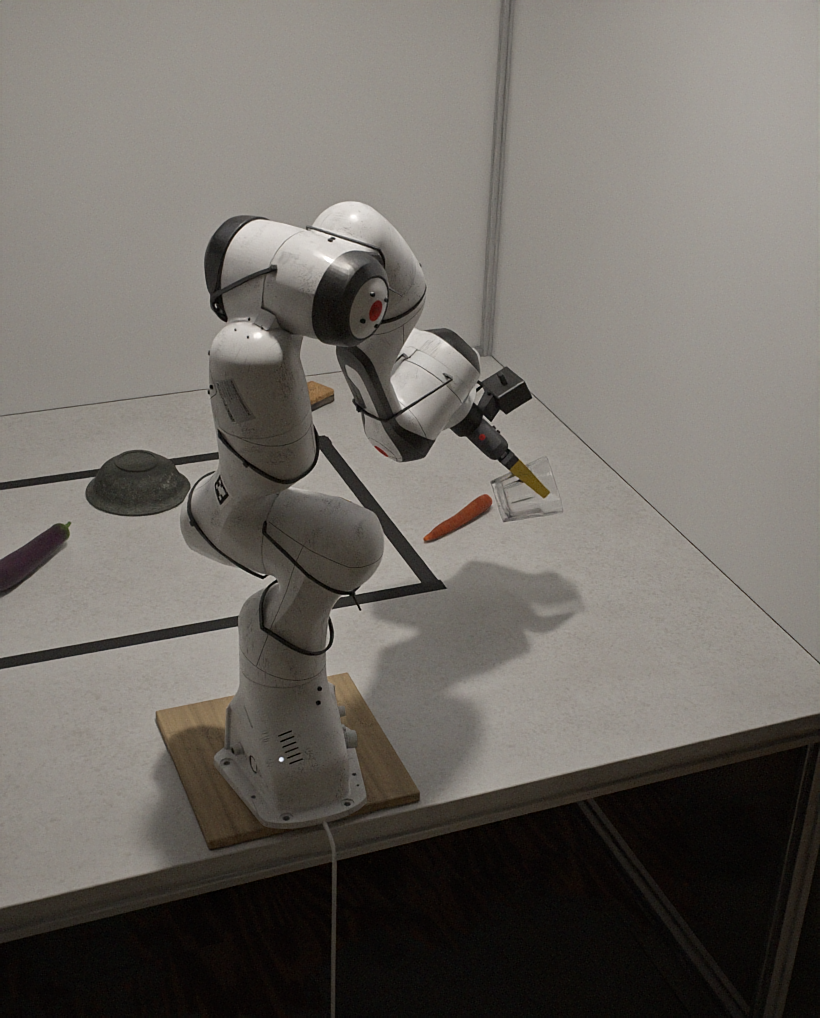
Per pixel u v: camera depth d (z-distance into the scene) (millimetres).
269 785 1878
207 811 1888
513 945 2977
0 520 2522
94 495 2582
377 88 2833
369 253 1640
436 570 2431
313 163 2856
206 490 1798
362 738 2025
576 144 2694
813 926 3049
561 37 2684
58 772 1966
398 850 3202
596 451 2807
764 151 2172
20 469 2679
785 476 2249
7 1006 2801
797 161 2103
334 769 1882
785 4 2074
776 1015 2470
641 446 2644
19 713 2071
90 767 1977
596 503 2643
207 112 2734
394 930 3001
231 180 2812
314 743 1882
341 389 3015
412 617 2310
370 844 1943
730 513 2407
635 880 2833
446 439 2839
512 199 2974
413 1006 2834
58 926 1812
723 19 2215
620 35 2494
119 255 2799
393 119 2875
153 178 2755
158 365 2933
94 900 1800
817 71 2032
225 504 1756
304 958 2928
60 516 2540
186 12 2637
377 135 2878
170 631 2255
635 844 3243
